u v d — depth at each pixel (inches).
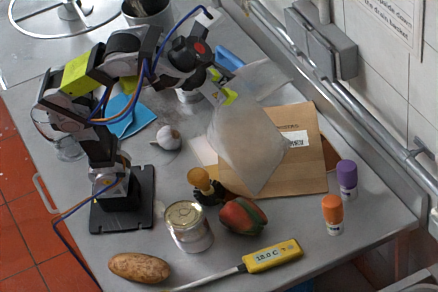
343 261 61.60
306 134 68.11
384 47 52.77
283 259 59.79
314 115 69.47
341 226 61.01
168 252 60.86
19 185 106.44
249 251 61.02
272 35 71.53
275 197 64.29
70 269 98.00
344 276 88.22
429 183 54.01
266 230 62.27
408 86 52.95
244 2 62.99
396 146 55.92
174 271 59.79
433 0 43.57
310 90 69.16
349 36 56.94
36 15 81.01
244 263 59.52
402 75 52.79
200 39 49.89
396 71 53.27
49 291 95.87
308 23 58.31
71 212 61.82
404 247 66.86
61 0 79.48
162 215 63.06
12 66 75.98
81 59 49.80
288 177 65.21
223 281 59.31
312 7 59.02
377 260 84.55
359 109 58.14
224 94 52.85
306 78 68.27
